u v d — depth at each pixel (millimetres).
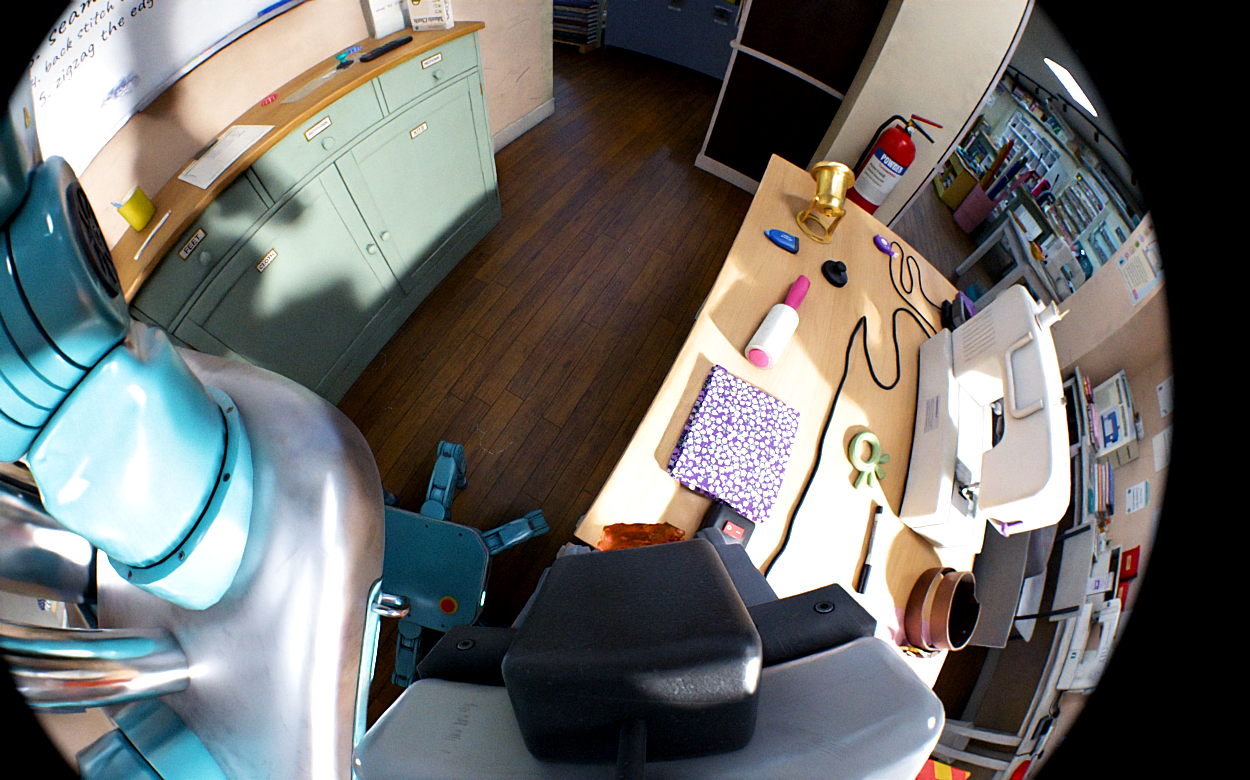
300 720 125
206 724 100
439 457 942
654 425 463
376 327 1241
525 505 1127
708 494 419
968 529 303
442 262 1385
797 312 535
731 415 450
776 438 439
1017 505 188
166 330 518
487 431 1216
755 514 403
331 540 176
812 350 508
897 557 378
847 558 387
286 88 647
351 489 198
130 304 403
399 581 792
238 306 693
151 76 284
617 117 1975
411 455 1180
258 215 618
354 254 974
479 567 814
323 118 612
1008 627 202
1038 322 212
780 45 952
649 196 1660
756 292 547
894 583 363
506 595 1019
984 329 335
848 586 371
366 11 700
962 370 377
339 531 181
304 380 1038
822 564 387
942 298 578
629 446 453
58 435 57
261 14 417
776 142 1379
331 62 694
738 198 1692
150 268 412
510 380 1285
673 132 1927
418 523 850
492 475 1161
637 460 446
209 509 136
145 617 123
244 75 544
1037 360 202
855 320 535
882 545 388
